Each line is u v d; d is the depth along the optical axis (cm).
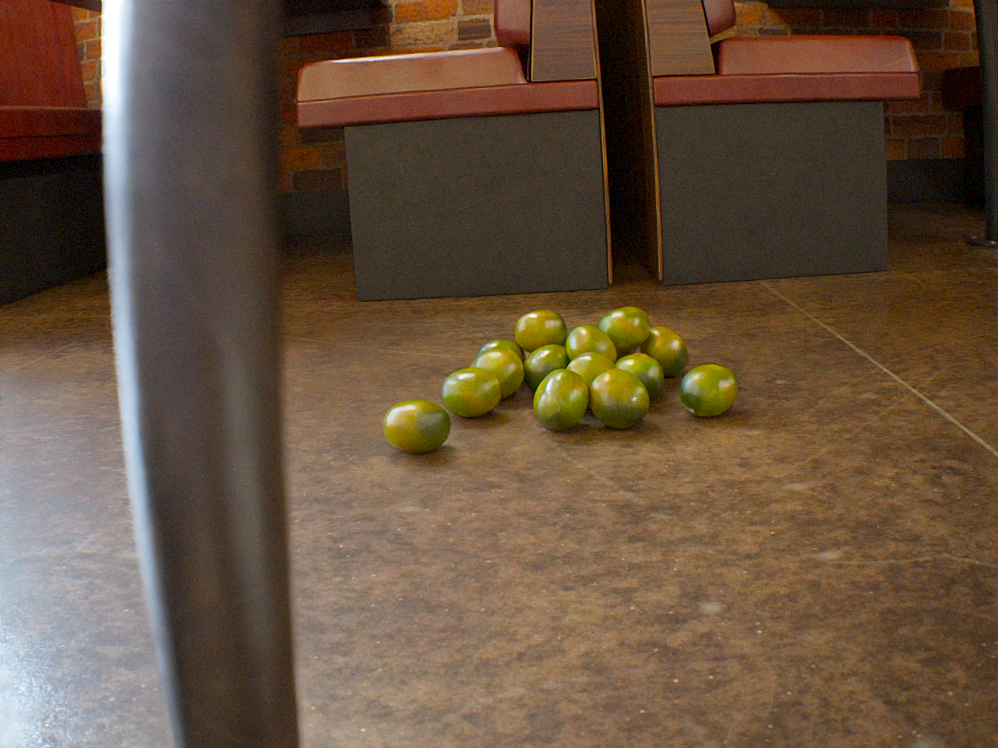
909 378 85.5
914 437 69.0
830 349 101.7
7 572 59.1
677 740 36.2
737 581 51.1
